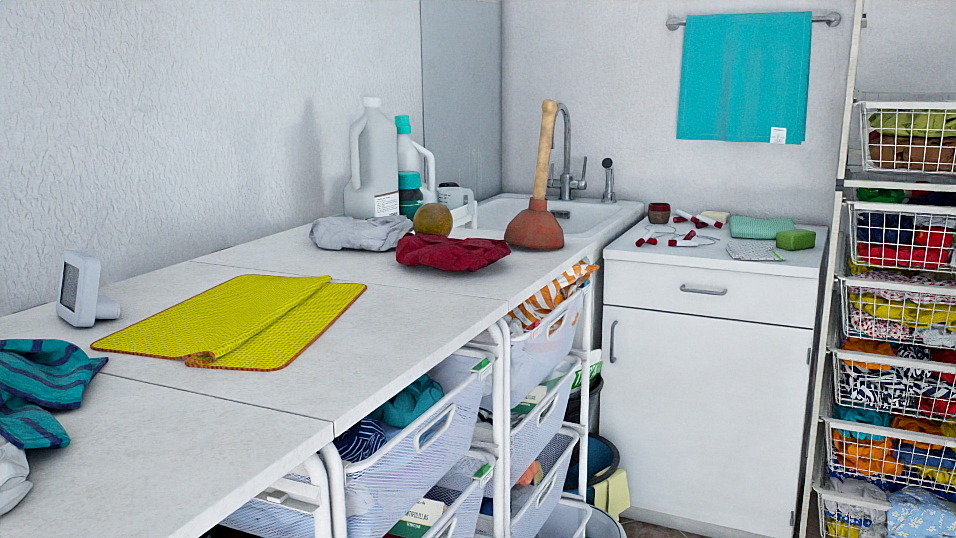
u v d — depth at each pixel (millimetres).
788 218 2424
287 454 704
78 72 1298
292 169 1819
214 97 1577
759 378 2130
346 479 818
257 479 669
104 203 1368
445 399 982
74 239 1322
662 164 2652
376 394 832
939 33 2239
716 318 2143
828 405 2157
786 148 2479
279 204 1790
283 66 1755
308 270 1317
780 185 2512
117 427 758
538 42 2731
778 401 2123
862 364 1988
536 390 1479
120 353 951
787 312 2058
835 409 2168
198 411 791
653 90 2607
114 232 1393
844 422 2001
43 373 825
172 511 616
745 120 2414
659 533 2388
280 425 759
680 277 2155
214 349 914
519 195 2833
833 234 1912
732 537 2337
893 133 1867
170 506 623
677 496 2312
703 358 2181
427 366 931
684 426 2252
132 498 635
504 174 2901
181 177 1520
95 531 591
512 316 1372
